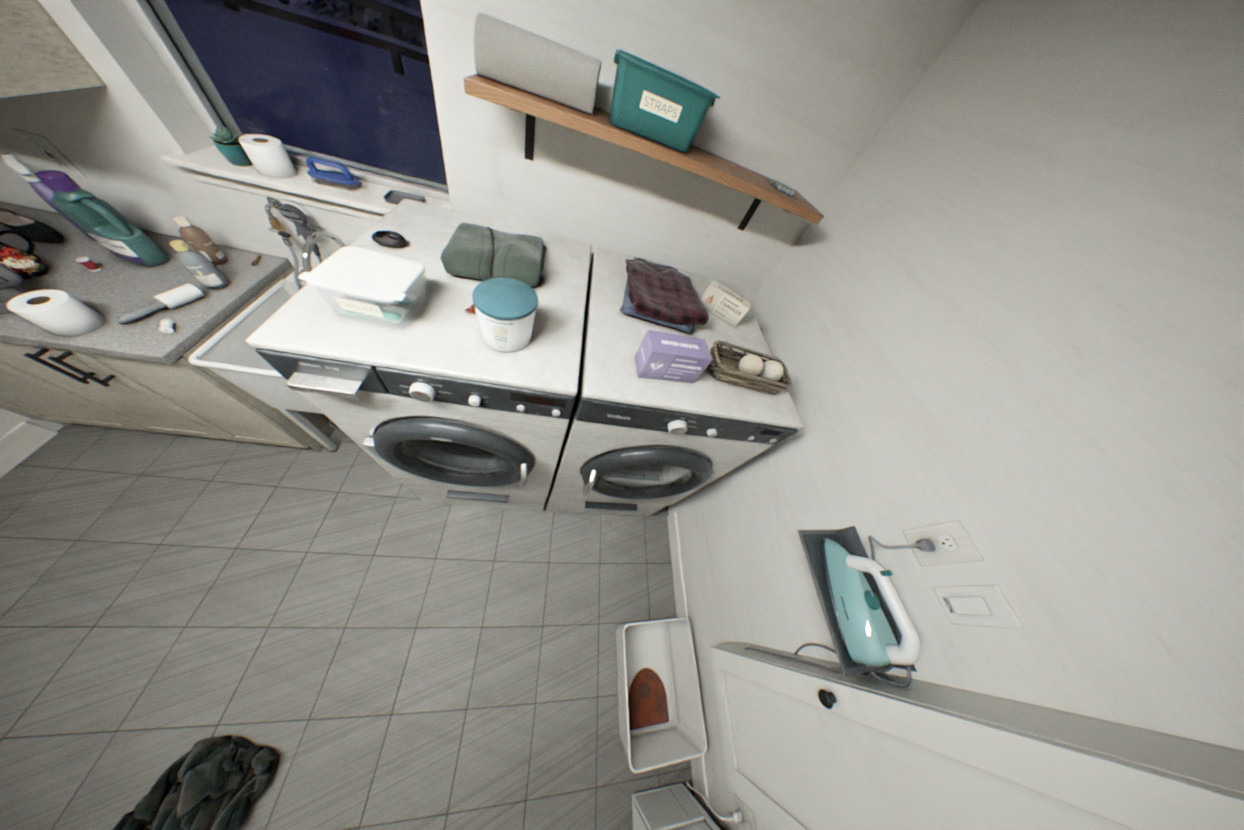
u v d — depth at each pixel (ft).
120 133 2.620
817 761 2.034
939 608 1.907
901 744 1.604
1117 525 1.313
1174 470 1.196
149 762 2.766
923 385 2.232
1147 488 1.253
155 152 2.766
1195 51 1.252
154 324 2.799
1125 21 1.454
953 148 2.203
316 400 2.237
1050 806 1.099
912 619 2.040
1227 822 0.790
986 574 1.722
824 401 3.115
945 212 2.218
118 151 2.736
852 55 2.383
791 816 2.112
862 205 2.948
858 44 2.326
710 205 3.478
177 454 4.337
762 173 3.180
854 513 2.604
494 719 3.790
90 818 2.489
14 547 3.267
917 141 2.476
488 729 3.716
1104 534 1.344
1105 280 1.447
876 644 1.922
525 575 4.938
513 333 2.047
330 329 1.880
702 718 3.875
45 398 3.367
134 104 2.458
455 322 2.240
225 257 3.466
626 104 2.215
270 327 1.757
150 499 3.939
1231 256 1.133
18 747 2.567
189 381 3.136
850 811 1.771
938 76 2.355
